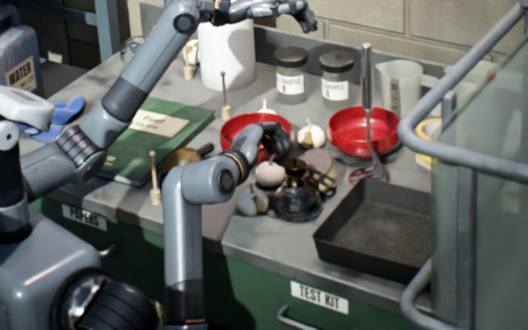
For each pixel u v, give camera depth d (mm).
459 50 2662
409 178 2390
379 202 2306
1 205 1917
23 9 3411
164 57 2309
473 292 1250
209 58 2765
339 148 2450
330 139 2469
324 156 2351
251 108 2696
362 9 2766
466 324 1260
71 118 2719
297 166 2268
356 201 2294
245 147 2196
